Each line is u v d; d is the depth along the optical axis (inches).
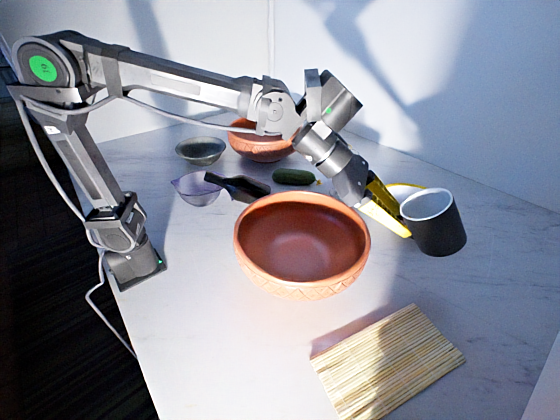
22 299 59.88
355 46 39.84
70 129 14.35
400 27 34.10
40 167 106.76
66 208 86.25
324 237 24.81
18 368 49.00
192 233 26.76
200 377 16.62
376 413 14.88
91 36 36.29
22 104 12.56
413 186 30.27
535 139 28.37
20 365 49.16
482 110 30.93
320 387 16.21
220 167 37.16
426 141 37.35
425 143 37.57
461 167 35.17
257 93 14.11
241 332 18.86
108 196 17.50
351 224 23.22
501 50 27.63
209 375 16.71
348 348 17.67
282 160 38.81
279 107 14.00
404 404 15.55
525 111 28.09
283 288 17.32
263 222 24.99
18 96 12.23
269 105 13.80
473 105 31.41
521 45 26.37
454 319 19.67
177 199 31.26
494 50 28.05
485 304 20.64
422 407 15.44
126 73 12.80
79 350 51.27
